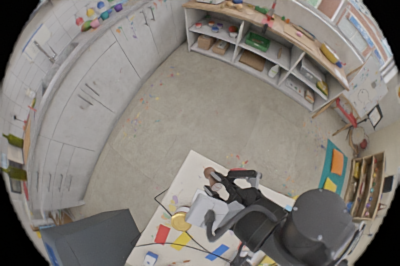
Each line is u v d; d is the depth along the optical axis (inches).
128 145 44.11
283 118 47.05
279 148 43.41
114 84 34.37
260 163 41.99
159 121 46.85
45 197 12.49
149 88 51.39
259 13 29.78
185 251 14.84
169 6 32.50
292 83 48.77
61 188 21.22
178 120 46.91
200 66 54.61
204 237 15.86
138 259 13.37
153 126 46.29
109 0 19.51
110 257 13.92
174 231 16.18
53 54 14.64
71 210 32.34
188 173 19.24
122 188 39.11
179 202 17.82
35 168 10.37
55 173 18.85
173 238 15.71
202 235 15.99
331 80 32.96
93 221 20.50
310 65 34.11
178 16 40.62
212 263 13.82
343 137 43.67
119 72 33.74
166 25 39.02
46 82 16.16
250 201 5.98
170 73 53.59
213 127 46.05
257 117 47.14
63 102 18.50
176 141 44.62
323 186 36.82
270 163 41.86
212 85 51.35
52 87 12.90
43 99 12.20
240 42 41.41
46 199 12.73
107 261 11.89
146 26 31.44
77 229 12.19
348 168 37.62
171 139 44.83
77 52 15.51
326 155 41.25
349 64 22.76
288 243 2.15
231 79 52.36
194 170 19.38
